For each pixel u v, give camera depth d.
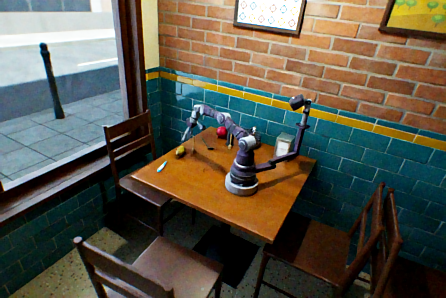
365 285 1.858
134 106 2.086
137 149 2.062
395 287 1.334
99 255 0.904
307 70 1.571
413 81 1.355
